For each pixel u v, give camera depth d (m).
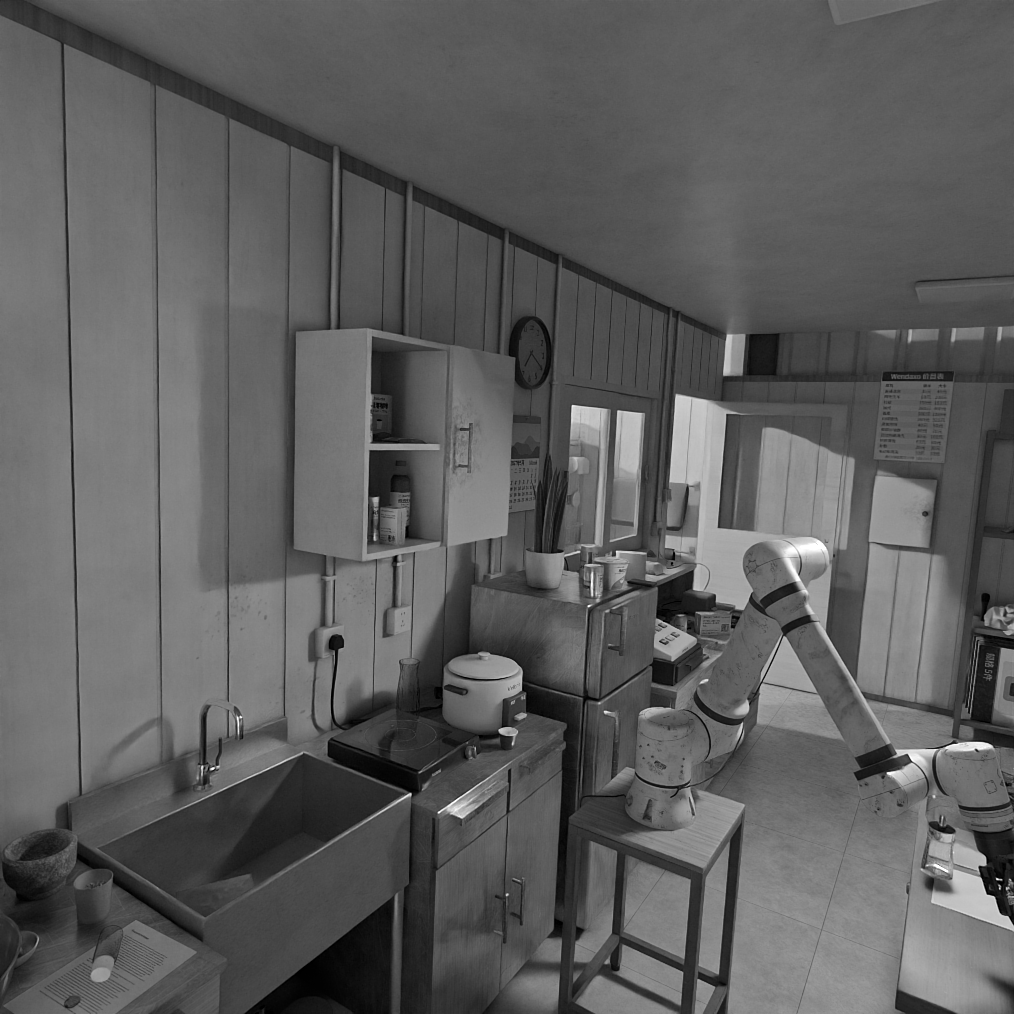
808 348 5.195
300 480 1.993
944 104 1.619
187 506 1.763
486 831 2.026
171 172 1.646
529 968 2.403
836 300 3.912
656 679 2.988
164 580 1.731
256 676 1.994
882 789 1.565
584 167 2.104
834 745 4.277
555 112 1.748
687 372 4.759
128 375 1.608
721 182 2.178
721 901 2.794
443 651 2.735
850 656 5.121
